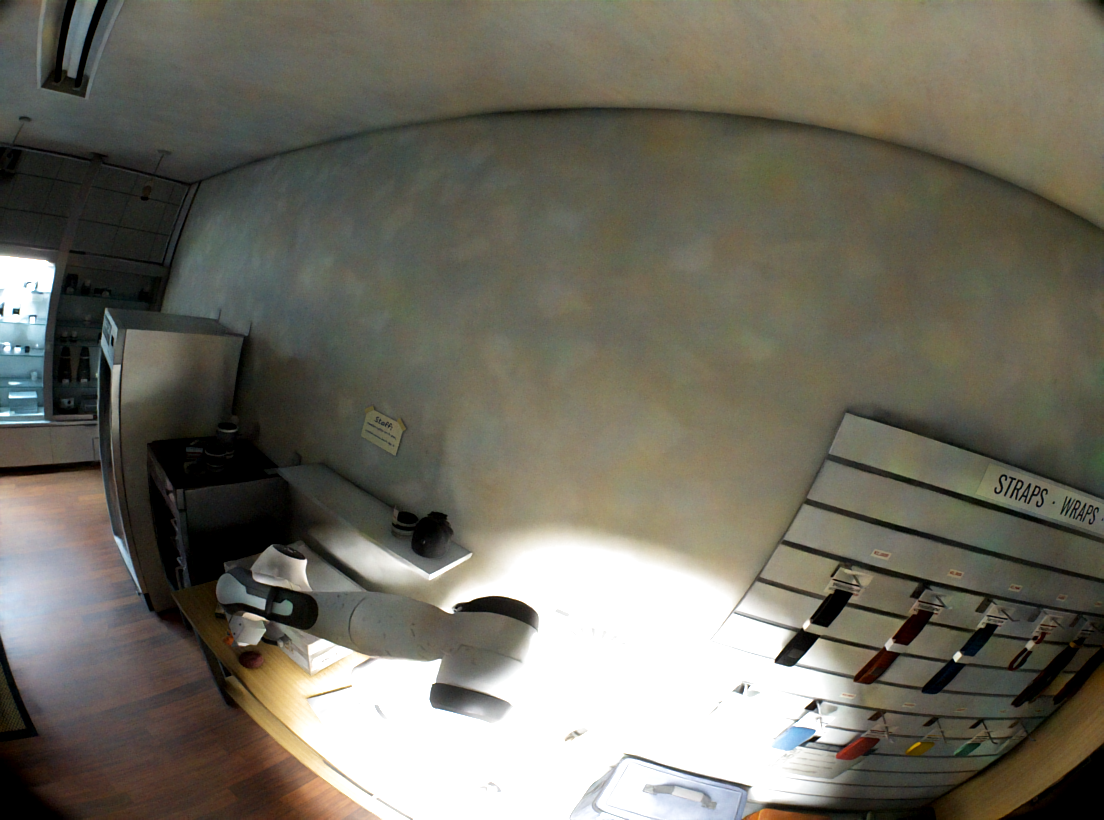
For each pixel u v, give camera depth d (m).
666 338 0.758
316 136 1.225
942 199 0.509
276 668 0.701
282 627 0.746
